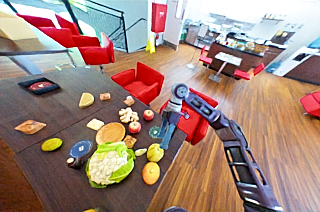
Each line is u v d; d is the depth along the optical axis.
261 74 4.576
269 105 3.036
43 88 0.776
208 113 0.430
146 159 0.592
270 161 1.862
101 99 0.822
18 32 1.183
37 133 0.608
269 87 3.823
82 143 0.594
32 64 1.342
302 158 2.032
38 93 0.769
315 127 2.680
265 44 4.409
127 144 0.608
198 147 1.774
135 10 3.956
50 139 0.594
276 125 2.508
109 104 0.816
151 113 0.745
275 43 4.589
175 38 4.657
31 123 0.610
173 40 4.761
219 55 3.206
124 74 1.231
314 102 2.883
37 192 0.469
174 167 1.501
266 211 0.318
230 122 0.440
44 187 0.478
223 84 3.481
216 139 1.949
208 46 5.755
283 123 2.597
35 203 1.117
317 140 2.402
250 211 0.326
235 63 2.919
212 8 5.173
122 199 0.476
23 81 0.835
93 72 1.057
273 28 4.525
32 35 1.260
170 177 1.414
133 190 0.499
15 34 1.170
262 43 4.587
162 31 4.458
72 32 1.869
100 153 0.443
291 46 4.537
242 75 3.071
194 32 5.538
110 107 0.797
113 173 0.419
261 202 0.324
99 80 0.990
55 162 0.532
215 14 5.053
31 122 0.618
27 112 0.680
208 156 1.701
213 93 3.008
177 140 0.703
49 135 0.607
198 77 3.533
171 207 1.196
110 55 1.701
